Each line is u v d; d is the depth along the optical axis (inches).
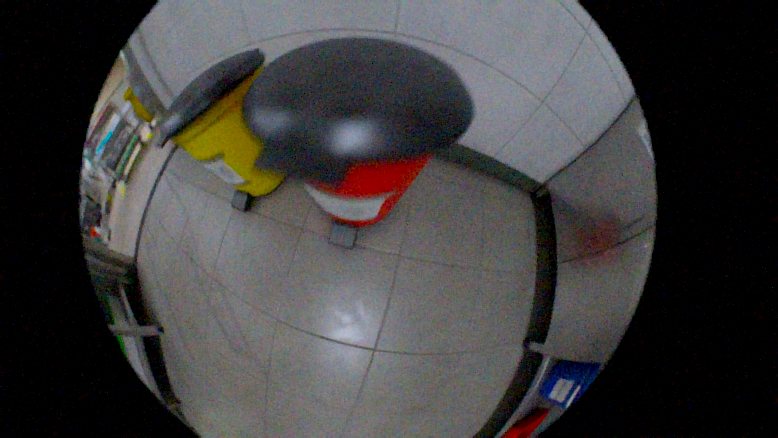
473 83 12.02
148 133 30.50
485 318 14.84
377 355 13.35
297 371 11.53
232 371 9.17
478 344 13.31
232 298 14.29
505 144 16.94
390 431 6.85
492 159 20.32
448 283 16.95
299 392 9.95
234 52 11.29
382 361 13.01
